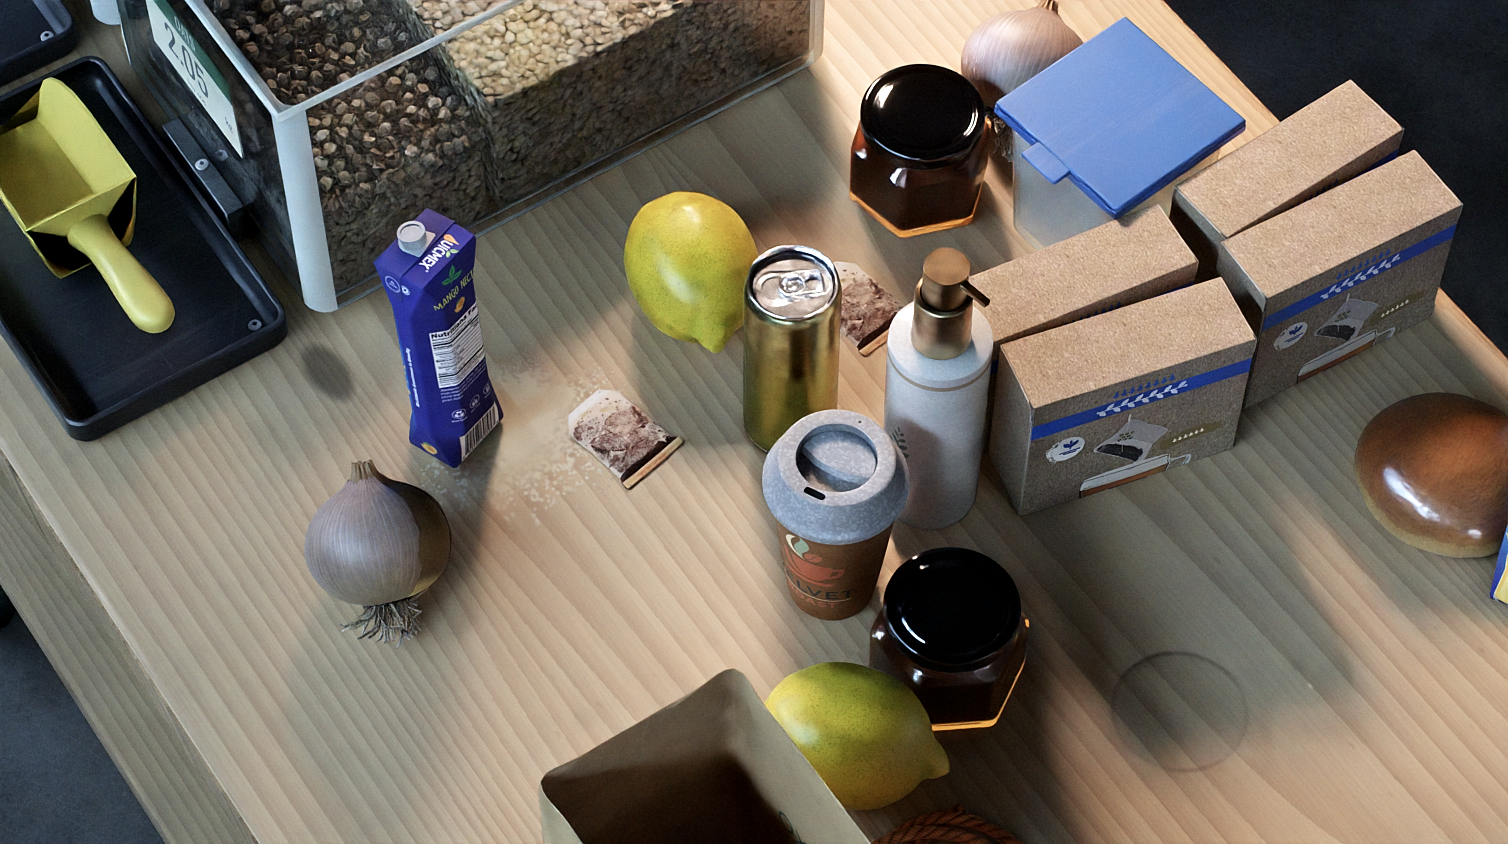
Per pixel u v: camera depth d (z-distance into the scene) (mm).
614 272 2015
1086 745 1841
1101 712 1853
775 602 1890
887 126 1987
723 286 1937
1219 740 1843
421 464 1940
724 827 1776
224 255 2014
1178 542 1913
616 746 1635
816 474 1801
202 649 1872
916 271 2017
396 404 1963
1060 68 1957
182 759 2419
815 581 1843
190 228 2027
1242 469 1940
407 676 1863
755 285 1848
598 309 2000
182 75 1981
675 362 1980
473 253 1832
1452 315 2000
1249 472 1939
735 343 1987
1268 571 1903
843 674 1788
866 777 1771
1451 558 1908
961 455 1861
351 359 1980
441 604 1889
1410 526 1892
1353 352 1980
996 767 1834
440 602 1889
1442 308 2003
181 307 1995
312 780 1828
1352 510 1925
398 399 1965
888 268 2018
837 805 1611
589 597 1892
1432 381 1974
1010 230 2034
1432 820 1817
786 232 2032
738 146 2068
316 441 1948
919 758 1781
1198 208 1909
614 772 1654
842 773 1770
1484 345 1989
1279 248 1894
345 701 1855
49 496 1927
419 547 1836
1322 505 1927
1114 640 1878
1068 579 1899
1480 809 1821
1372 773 1833
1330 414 1961
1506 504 1886
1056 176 1914
